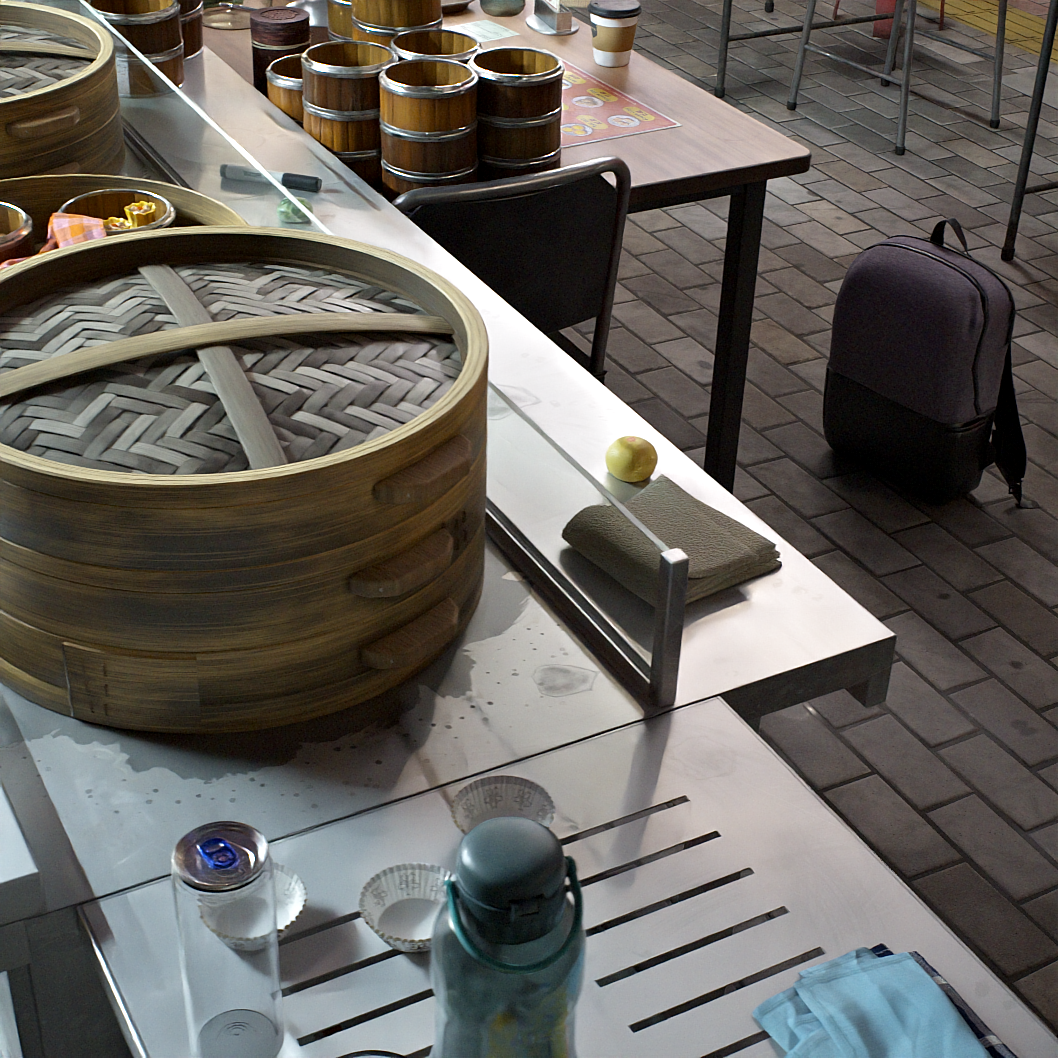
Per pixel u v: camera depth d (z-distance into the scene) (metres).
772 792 1.301
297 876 1.179
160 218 1.951
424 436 1.295
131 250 1.563
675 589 1.320
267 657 1.307
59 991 1.231
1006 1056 1.081
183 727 1.327
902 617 2.967
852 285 3.188
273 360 1.388
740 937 1.177
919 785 2.606
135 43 2.462
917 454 3.204
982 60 5.523
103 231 1.913
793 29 5.142
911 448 3.208
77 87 2.120
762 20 5.803
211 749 1.320
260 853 1.011
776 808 1.286
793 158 2.615
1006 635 2.932
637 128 2.693
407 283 1.533
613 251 2.519
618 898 1.204
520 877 0.858
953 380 3.081
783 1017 1.114
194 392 1.342
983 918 2.380
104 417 1.316
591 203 2.428
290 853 1.230
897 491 3.314
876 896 1.214
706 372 3.686
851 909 1.202
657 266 4.126
